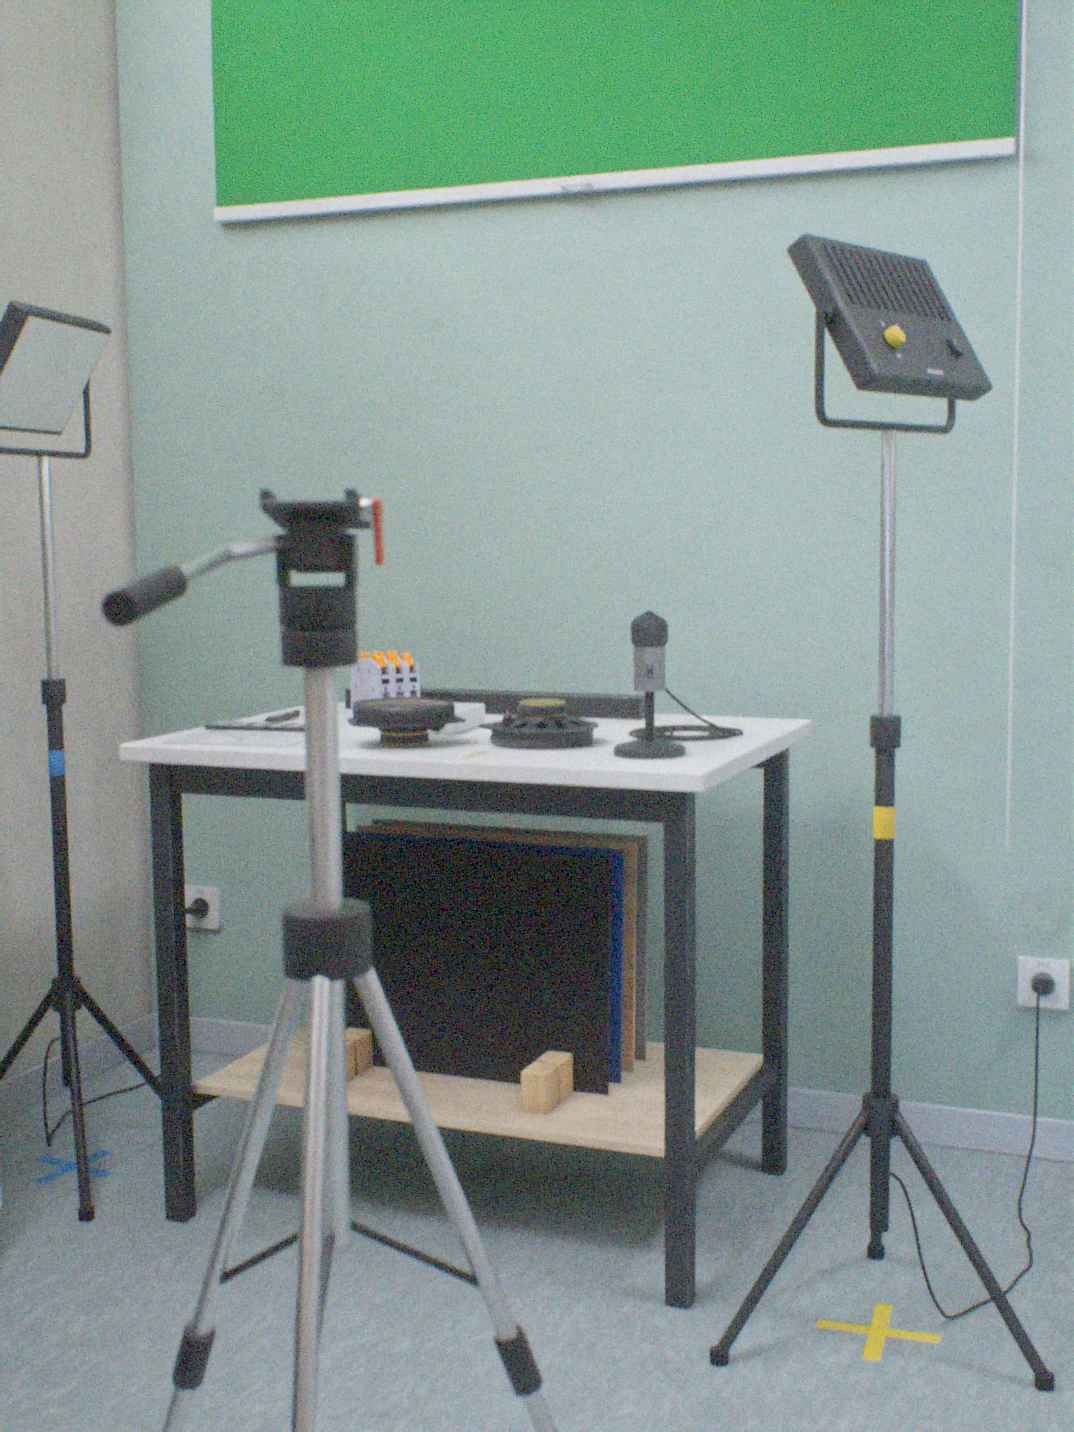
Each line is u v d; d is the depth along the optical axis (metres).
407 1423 2.035
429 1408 2.069
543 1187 2.742
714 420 2.916
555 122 2.945
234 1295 2.374
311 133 3.121
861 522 2.841
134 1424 2.039
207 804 3.387
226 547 1.217
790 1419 2.035
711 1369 2.156
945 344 2.133
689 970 2.266
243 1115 3.085
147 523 3.367
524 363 3.034
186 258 3.269
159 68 3.246
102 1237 2.569
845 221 2.797
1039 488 2.728
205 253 3.252
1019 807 2.795
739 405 2.897
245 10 3.145
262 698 3.312
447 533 3.126
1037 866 2.794
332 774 1.311
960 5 2.676
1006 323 2.720
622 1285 2.392
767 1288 2.379
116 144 3.284
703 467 2.932
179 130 3.244
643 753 2.316
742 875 2.986
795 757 2.927
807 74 2.776
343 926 1.303
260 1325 2.285
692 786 2.199
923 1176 2.176
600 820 3.075
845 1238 2.539
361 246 3.128
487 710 2.857
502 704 2.845
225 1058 3.410
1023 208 2.691
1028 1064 2.835
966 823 2.830
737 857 2.986
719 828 2.992
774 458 2.884
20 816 3.090
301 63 3.113
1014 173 2.691
